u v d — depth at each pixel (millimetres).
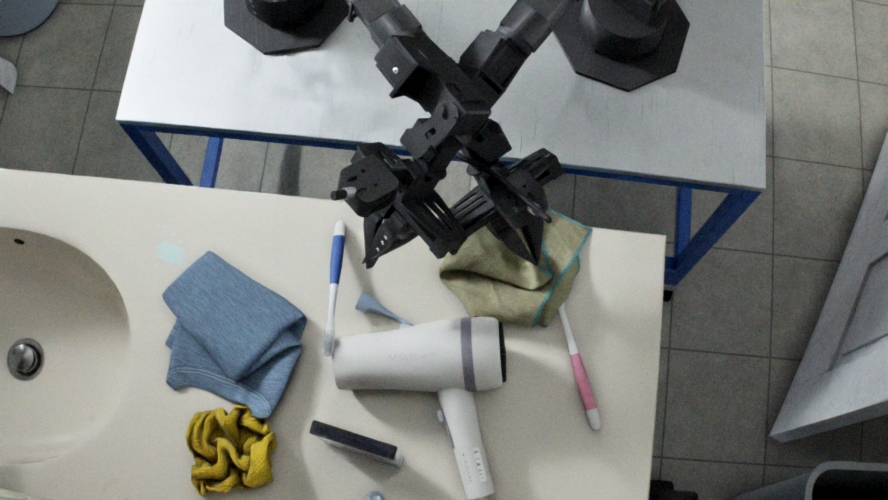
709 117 1421
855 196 2122
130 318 1203
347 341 1136
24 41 2242
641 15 1356
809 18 2243
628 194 2124
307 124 1420
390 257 1220
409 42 971
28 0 2162
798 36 2230
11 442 1288
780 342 2034
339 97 1431
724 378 2016
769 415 1993
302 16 1433
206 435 1143
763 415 1993
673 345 2036
